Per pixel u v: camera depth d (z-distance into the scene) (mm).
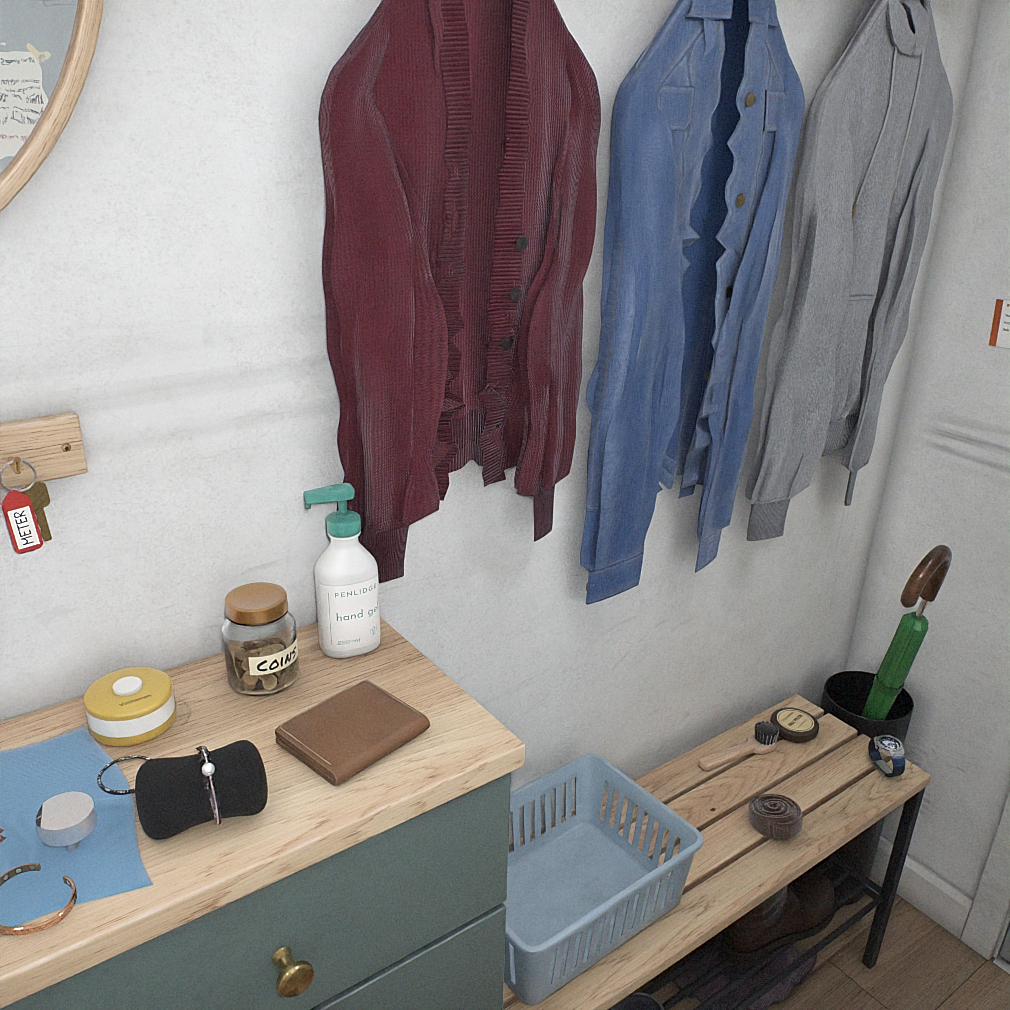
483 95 896
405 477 974
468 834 857
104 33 719
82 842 721
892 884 1613
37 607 847
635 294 1064
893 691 1596
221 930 717
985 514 1553
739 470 1318
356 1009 849
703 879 1324
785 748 1582
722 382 1220
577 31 975
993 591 1572
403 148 837
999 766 1635
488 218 952
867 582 1777
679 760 1547
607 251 1060
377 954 840
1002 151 1399
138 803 711
